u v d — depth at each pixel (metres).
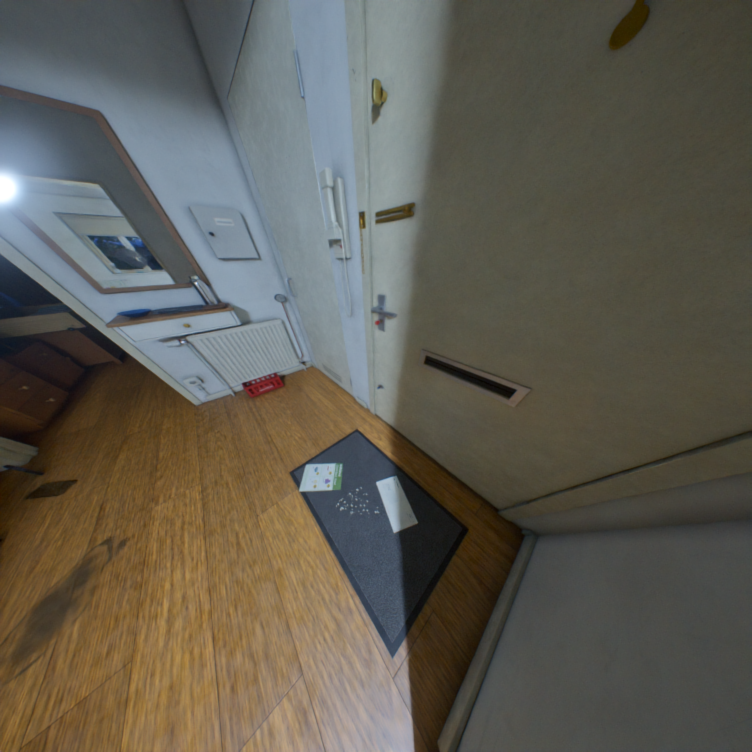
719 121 0.193
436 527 0.793
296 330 1.693
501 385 0.525
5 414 1.181
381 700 0.488
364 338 0.943
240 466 1.053
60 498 0.928
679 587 0.321
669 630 0.296
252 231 1.145
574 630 0.400
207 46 0.706
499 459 0.672
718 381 0.269
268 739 0.452
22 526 0.831
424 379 0.756
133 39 0.670
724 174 0.203
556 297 0.349
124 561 0.727
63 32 0.604
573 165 0.267
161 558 0.732
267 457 1.097
